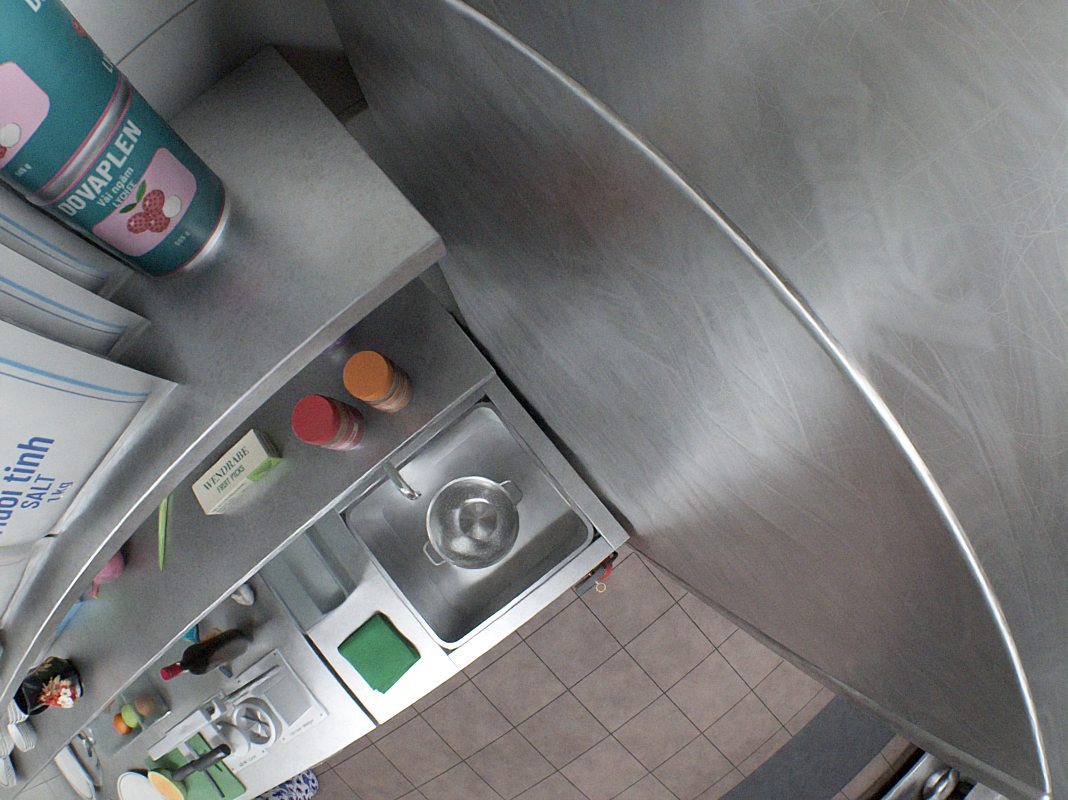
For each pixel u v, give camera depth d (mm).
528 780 1672
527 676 1768
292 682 939
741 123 97
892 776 1609
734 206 121
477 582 1236
